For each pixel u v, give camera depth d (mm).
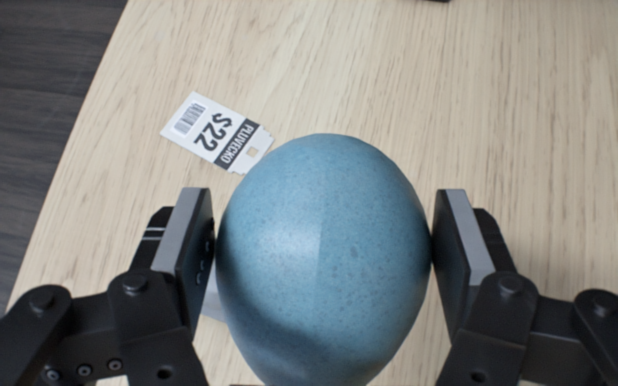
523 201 333
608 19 380
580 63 367
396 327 147
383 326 143
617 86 358
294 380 150
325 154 147
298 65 383
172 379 90
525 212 330
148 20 411
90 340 114
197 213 143
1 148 1333
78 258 342
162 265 125
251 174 154
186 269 129
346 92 372
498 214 331
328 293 136
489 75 369
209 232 156
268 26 398
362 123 362
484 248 129
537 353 113
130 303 113
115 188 358
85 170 365
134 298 114
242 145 361
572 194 332
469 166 345
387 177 148
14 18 1502
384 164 151
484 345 96
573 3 388
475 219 139
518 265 318
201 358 313
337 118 365
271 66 384
